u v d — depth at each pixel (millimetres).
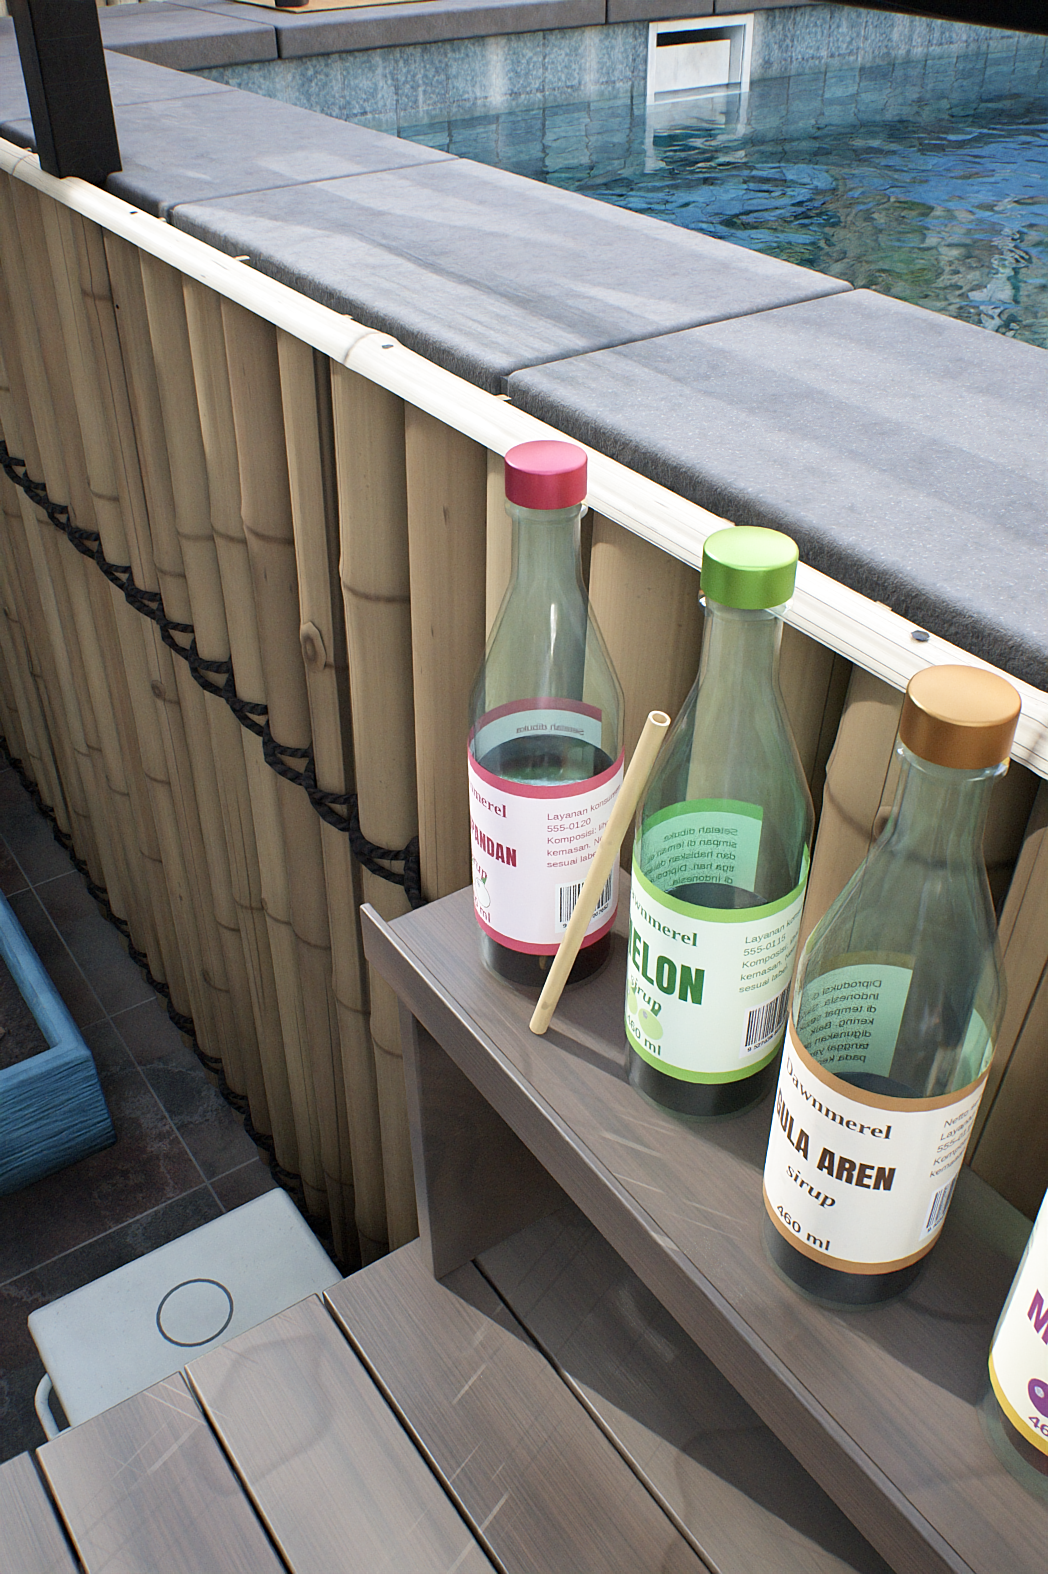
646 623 678
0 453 1745
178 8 2256
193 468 1184
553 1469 767
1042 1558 440
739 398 740
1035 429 702
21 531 1881
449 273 938
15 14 1151
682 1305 523
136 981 2292
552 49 2346
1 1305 1796
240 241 1025
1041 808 506
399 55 2198
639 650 690
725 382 760
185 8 2253
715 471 662
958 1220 548
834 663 596
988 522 613
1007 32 2930
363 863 1106
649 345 811
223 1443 784
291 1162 1825
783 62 2635
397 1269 875
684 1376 812
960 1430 477
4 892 2480
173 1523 743
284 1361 824
